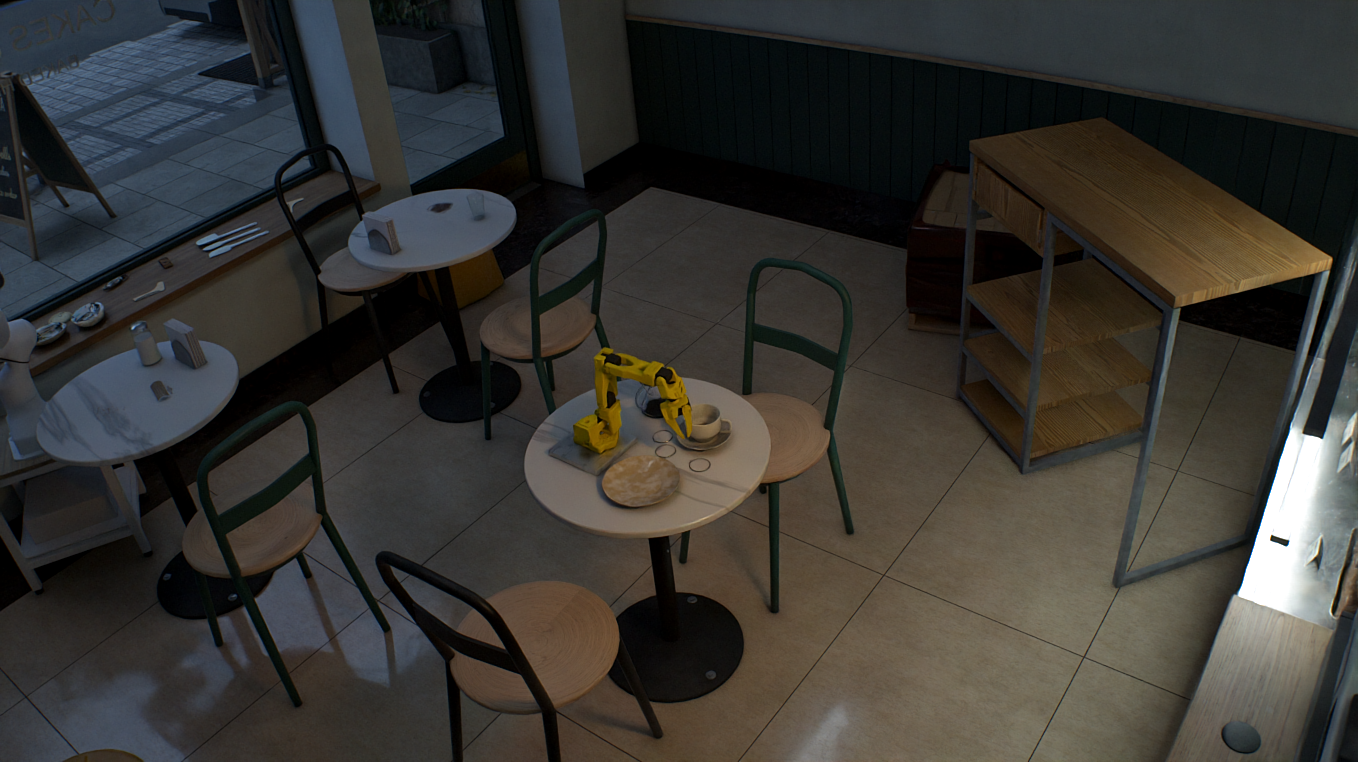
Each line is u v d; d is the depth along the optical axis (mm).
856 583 3123
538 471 2546
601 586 3204
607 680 2901
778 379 4022
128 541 3538
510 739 2758
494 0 5136
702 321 4410
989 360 3566
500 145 5454
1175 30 3871
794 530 3336
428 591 3242
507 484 3642
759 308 4457
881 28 4643
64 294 3831
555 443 2631
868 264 4688
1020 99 4396
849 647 2924
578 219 3285
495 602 2553
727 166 5574
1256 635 1689
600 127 5579
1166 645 2806
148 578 3375
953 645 2892
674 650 2918
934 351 4087
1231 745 1520
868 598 3069
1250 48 3731
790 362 4109
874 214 5085
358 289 3962
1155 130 4100
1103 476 3404
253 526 2858
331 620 3166
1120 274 2665
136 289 3862
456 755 2557
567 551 3344
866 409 3821
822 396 3909
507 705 2292
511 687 2331
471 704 2865
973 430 3666
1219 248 2630
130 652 3103
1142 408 3678
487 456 3781
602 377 2474
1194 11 3792
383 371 4302
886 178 5009
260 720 2860
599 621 2476
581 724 2783
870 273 4622
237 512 2597
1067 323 3316
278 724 2845
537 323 3360
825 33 4829
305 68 4400
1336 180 3752
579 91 5369
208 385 2989
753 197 5346
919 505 3377
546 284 4783
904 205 5026
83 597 3318
